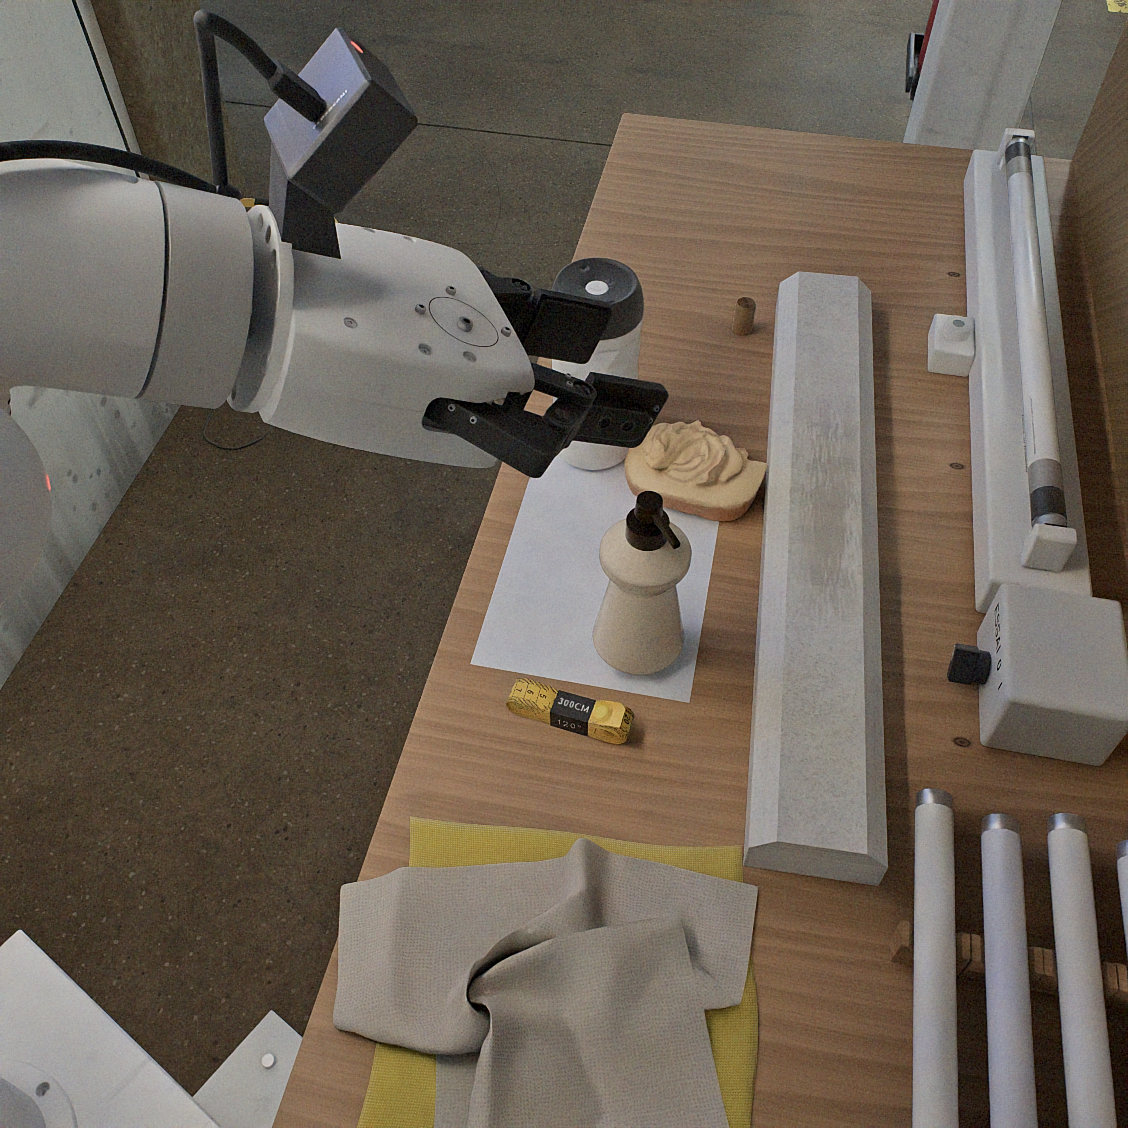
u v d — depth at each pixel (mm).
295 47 3374
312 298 385
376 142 356
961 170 1343
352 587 2050
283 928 1643
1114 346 1085
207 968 1605
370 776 1802
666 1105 677
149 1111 714
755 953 739
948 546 964
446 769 826
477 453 430
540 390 436
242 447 2277
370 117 349
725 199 1304
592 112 3134
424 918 747
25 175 338
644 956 714
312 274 393
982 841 759
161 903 1667
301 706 1887
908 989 724
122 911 1659
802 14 3514
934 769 826
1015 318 1092
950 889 728
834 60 3325
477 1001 675
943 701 864
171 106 2051
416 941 734
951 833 754
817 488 944
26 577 314
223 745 1839
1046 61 3318
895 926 750
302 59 3327
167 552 2104
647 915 752
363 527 2144
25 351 346
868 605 872
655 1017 699
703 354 1127
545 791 814
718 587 935
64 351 350
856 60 3324
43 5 1740
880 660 851
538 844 786
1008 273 1139
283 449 2279
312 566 2082
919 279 1206
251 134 3057
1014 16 1676
